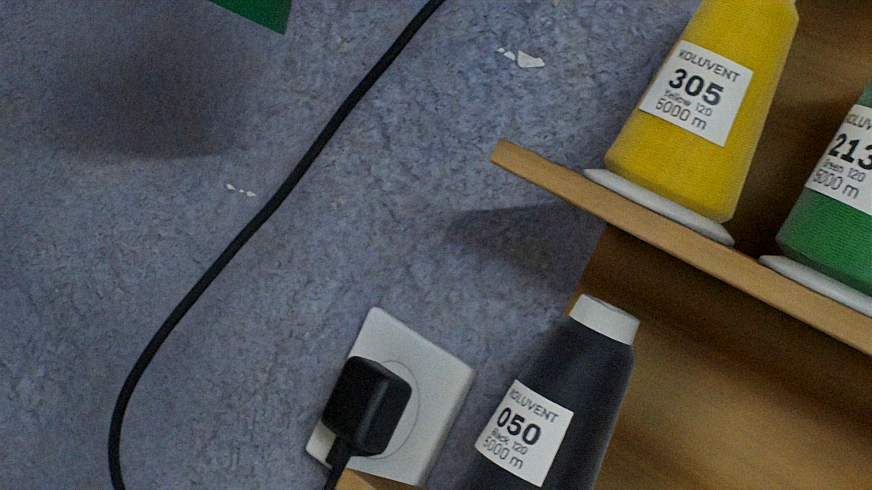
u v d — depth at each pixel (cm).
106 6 129.9
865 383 81.9
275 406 108.3
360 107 110.0
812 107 87.5
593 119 97.9
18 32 136.4
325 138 101.6
